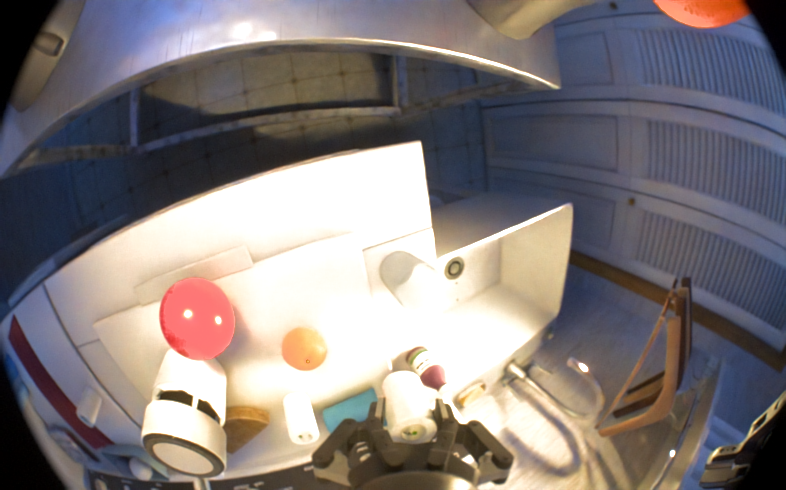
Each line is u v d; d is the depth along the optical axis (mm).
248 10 193
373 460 127
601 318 883
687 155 485
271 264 280
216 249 261
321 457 121
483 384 695
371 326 368
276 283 288
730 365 294
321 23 241
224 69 797
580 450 442
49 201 312
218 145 899
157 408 140
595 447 427
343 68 1038
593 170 912
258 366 304
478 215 689
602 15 535
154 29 137
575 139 944
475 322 896
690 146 463
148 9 115
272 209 282
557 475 402
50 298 113
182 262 243
